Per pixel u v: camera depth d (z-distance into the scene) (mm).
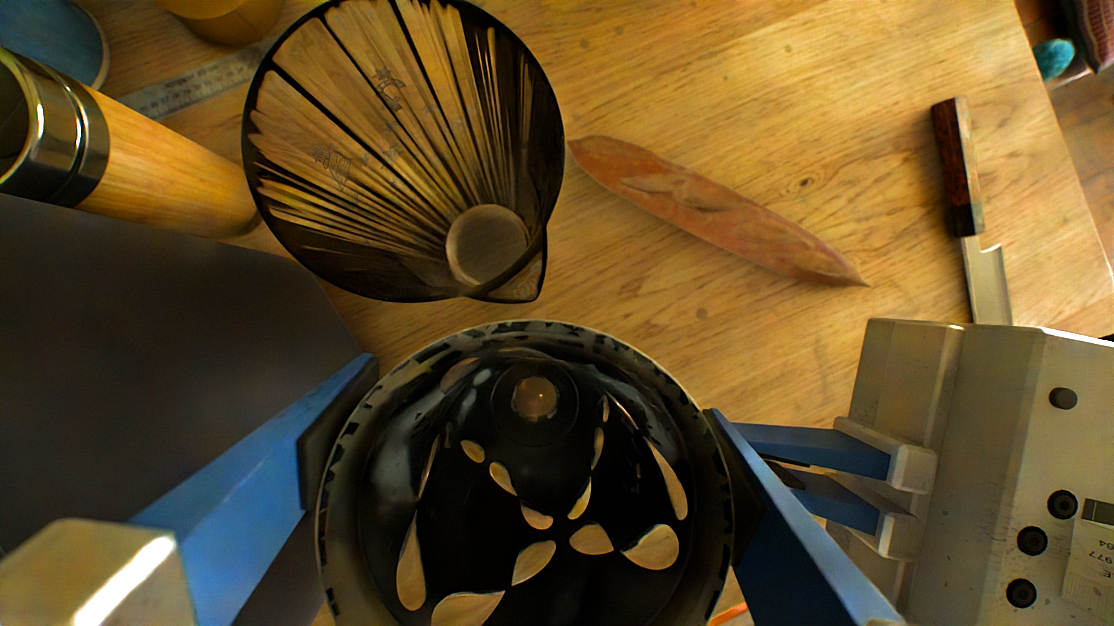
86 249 149
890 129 405
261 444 66
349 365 94
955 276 415
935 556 122
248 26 332
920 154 408
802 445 128
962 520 117
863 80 401
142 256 172
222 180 296
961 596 113
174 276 183
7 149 187
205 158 284
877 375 157
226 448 159
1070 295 427
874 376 159
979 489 114
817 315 402
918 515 127
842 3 398
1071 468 107
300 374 234
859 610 57
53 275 132
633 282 384
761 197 394
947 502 122
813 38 396
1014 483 107
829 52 397
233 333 199
